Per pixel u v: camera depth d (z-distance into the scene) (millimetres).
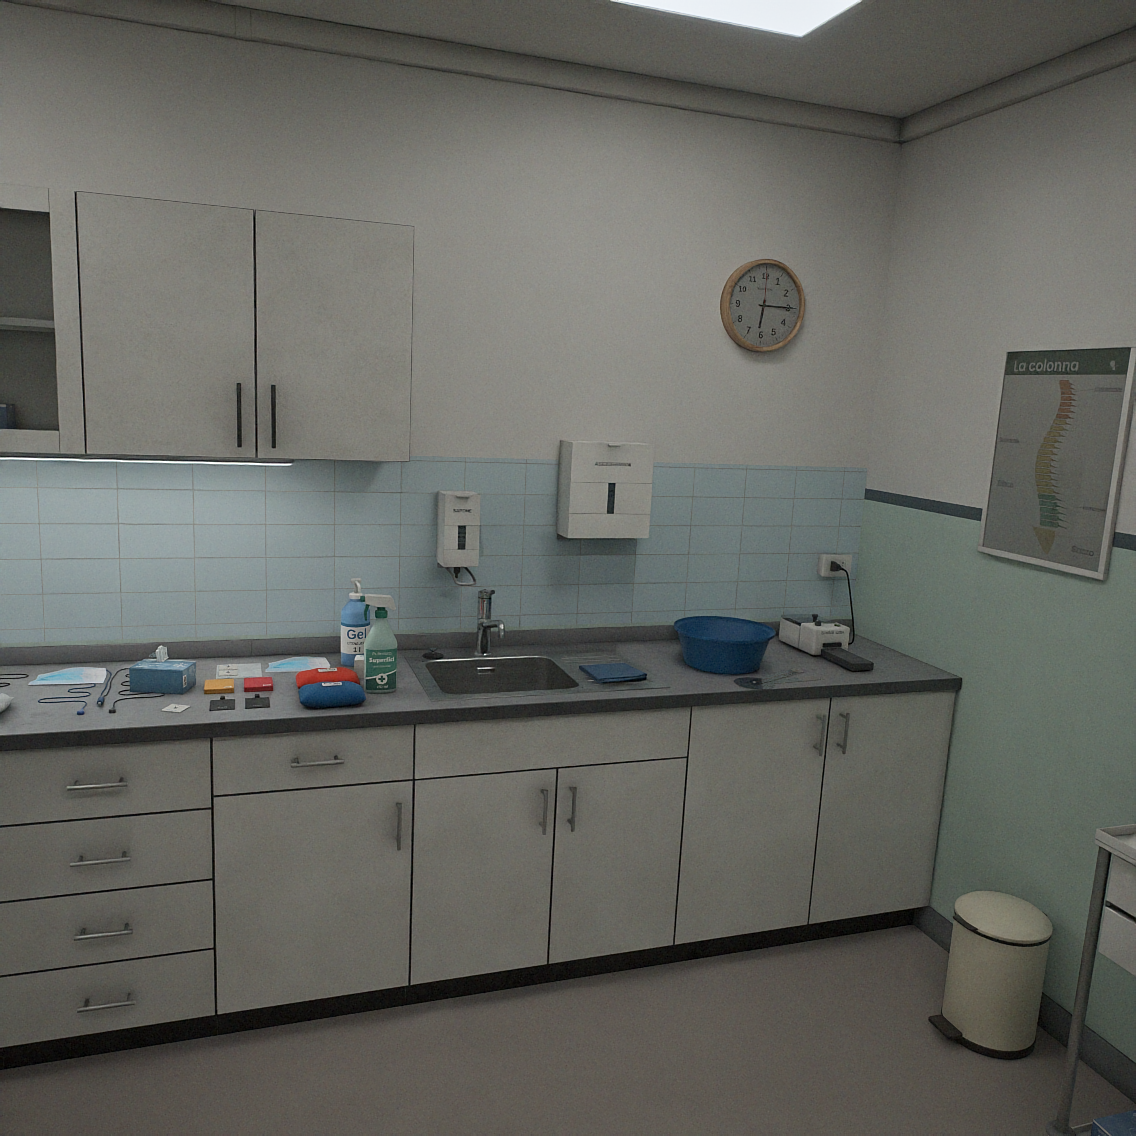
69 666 2700
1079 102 2598
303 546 2894
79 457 2436
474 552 2950
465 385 2964
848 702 2936
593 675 2805
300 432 2505
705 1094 2417
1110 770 2528
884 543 3405
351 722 2424
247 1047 2505
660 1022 2688
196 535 2791
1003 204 2860
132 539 2737
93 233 2272
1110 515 2499
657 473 3224
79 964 2337
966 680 3027
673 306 3136
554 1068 2483
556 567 3169
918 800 3096
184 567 2796
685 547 3309
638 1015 2713
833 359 3362
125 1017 2397
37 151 2495
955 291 3055
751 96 3048
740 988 2862
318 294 2458
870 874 3088
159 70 2549
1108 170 2514
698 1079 2469
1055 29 2438
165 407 2391
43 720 2274
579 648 3152
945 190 3093
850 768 2984
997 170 2881
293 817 2441
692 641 2951
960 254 3032
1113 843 1965
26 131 2479
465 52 2750
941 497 3127
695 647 2950
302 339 2465
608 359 3097
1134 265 2445
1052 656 2705
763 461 3347
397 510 2966
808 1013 2760
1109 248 2514
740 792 2868
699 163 3075
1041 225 2726
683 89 2974
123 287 2313
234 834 2401
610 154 2978
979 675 2974
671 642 3301
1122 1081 2492
